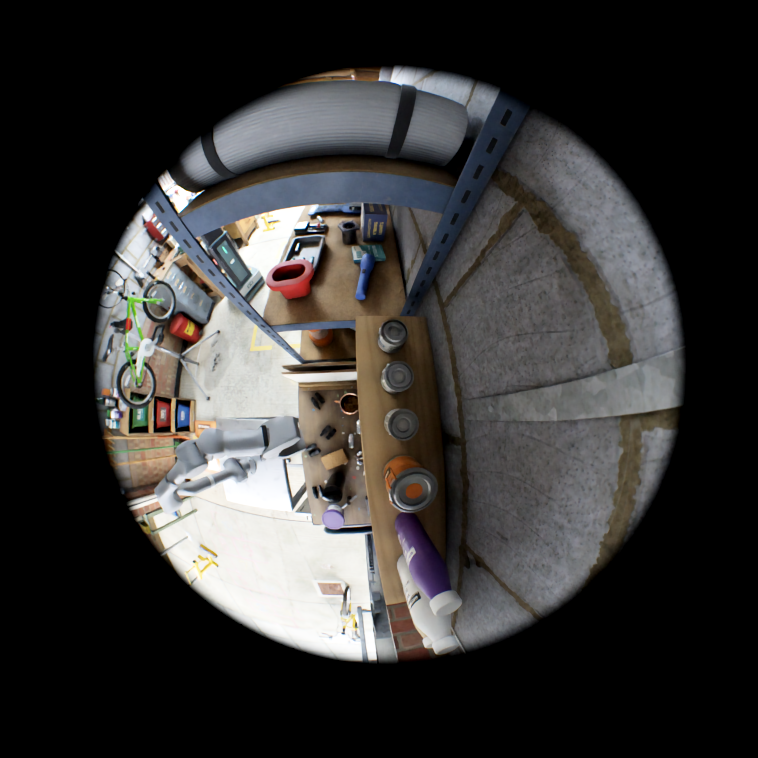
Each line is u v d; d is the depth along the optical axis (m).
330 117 0.060
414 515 0.244
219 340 1.483
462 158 0.135
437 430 0.312
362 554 1.142
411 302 0.388
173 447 0.912
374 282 0.498
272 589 0.685
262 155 0.081
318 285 0.466
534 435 0.117
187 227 0.086
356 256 0.499
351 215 0.592
